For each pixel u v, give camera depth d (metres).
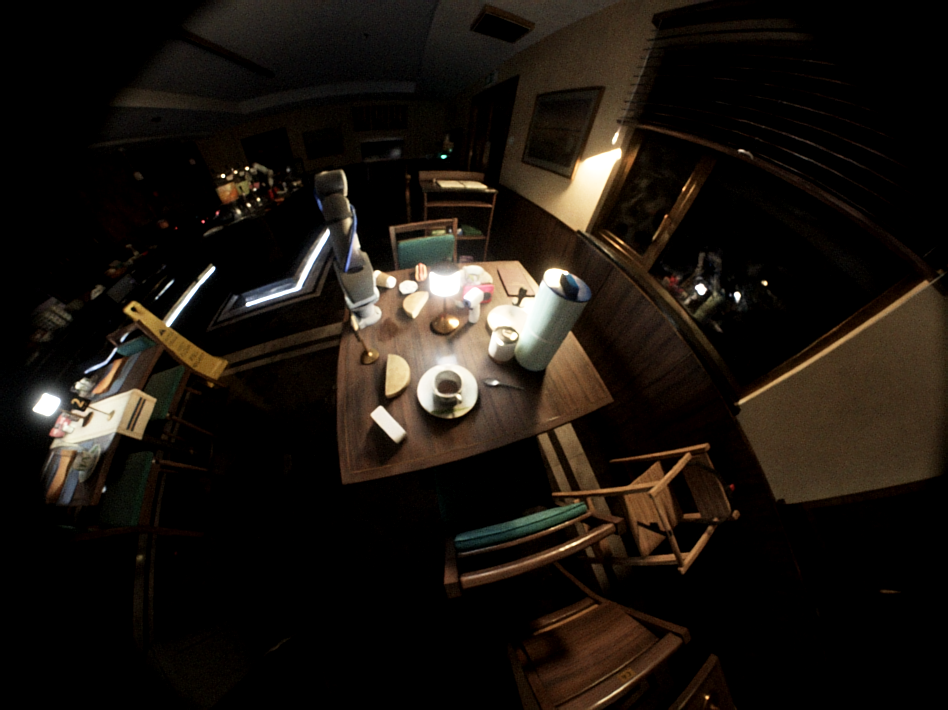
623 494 0.686
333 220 0.331
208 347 1.125
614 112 0.575
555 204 1.297
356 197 3.929
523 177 1.516
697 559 0.601
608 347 1.220
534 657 0.275
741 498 0.466
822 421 0.223
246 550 0.526
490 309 0.837
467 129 2.242
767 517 0.342
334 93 1.481
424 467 0.483
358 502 0.921
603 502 1.126
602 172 0.841
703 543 0.415
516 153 1.465
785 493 0.304
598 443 1.366
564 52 0.529
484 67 1.126
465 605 0.700
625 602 0.720
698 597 0.518
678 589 0.654
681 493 0.774
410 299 0.763
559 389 0.678
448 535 0.502
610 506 1.111
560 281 0.464
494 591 0.707
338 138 2.565
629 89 0.437
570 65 0.567
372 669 0.375
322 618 0.476
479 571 0.295
